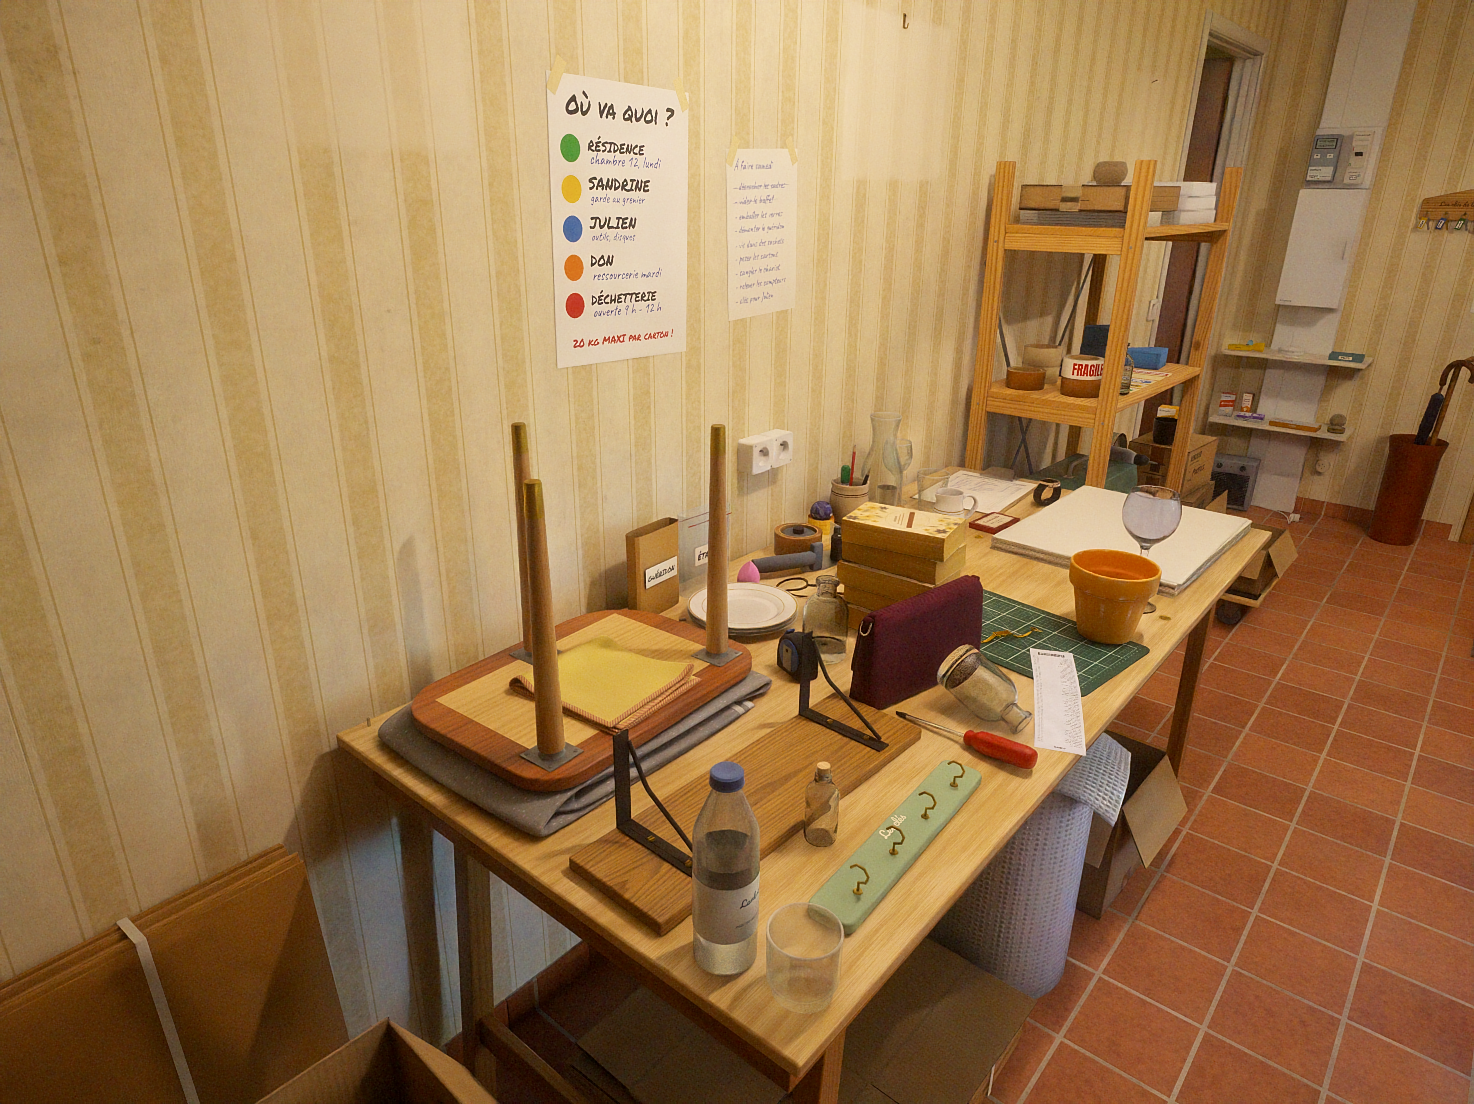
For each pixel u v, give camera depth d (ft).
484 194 4.204
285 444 3.787
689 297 5.383
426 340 4.160
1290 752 8.621
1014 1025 5.318
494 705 4.075
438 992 5.199
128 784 3.640
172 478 3.491
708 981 2.918
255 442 3.694
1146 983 6.090
